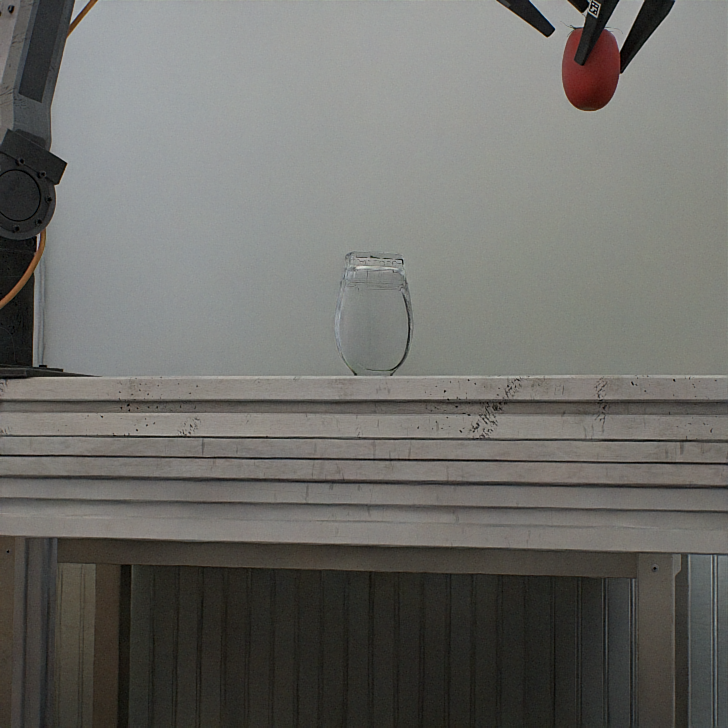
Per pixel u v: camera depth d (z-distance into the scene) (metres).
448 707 2.668
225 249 2.179
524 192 2.076
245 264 2.170
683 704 2.497
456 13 2.113
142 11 2.229
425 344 2.099
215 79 2.196
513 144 2.084
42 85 1.229
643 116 2.042
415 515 1.074
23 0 1.228
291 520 1.088
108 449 1.112
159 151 2.211
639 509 1.028
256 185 2.172
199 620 2.774
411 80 2.124
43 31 1.231
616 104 2.052
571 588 2.633
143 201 2.213
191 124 2.201
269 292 2.159
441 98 2.112
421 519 1.073
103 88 2.238
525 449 1.037
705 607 2.583
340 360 2.128
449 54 2.112
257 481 1.095
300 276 2.149
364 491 1.075
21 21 1.225
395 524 1.068
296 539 1.085
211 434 1.107
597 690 2.614
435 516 1.071
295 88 2.165
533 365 2.061
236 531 1.097
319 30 2.161
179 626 2.781
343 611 2.717
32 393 1.144
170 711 2.777
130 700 2.794
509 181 2.082
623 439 1.035
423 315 2.102
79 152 2.242
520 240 2.074
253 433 1.099
